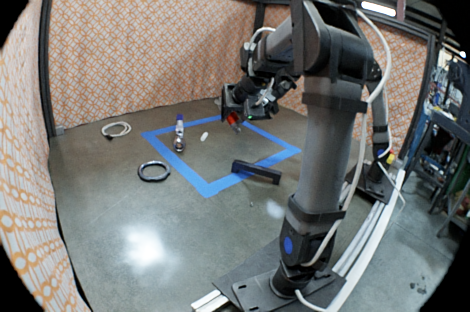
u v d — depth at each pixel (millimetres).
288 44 323
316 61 217
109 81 887
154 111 1066
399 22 663
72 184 537
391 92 854
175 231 477
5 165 160
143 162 691
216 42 1177
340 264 390
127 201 531
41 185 366
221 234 488
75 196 501
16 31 199
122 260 379
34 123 417
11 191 162
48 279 154
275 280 323
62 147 688
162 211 525
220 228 504
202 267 404
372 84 558
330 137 239
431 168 1819
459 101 5746
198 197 588
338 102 223
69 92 759
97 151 705
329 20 271
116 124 902
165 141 824
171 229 480
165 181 627
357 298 977
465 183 1409
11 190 164
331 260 434
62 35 620
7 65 171
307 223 262
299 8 229
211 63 1229
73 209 460
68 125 814
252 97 559
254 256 402
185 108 1138
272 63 411
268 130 1015
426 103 2900
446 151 1996
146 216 501
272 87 722
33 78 466
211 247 452
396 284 1006
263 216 553
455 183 1464
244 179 681
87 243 388
